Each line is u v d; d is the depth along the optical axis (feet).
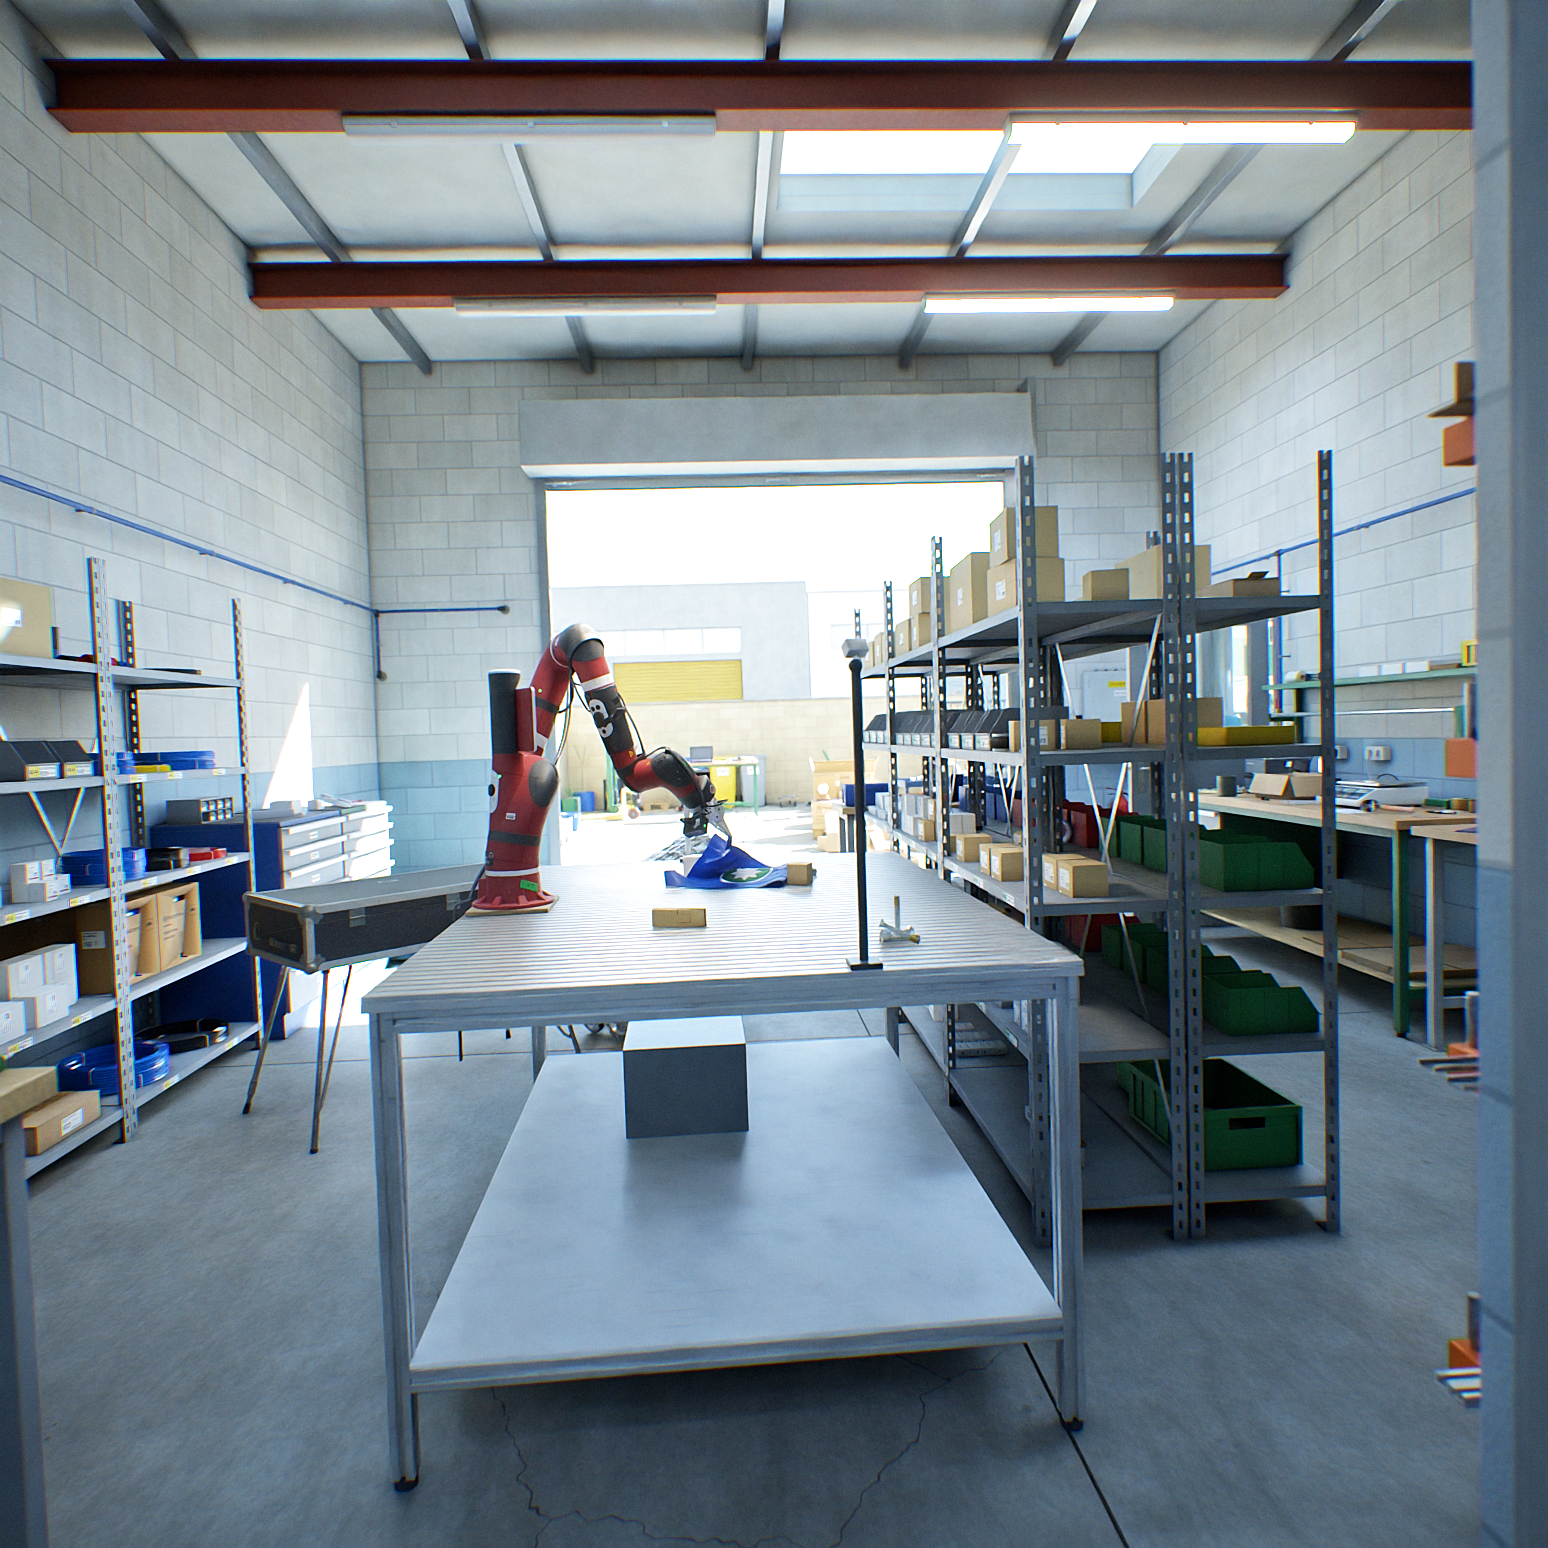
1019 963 5.962
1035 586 8.067
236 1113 11.912
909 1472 5.823
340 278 18.745
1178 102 13.862
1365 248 17.198
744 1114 8.979
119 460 14.231
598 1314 6.209
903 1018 14.809
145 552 14.804
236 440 17.779
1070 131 13.697
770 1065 10.741
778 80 13.572
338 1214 9.260
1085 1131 9.639
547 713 9.142
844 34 13.363
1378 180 16.810
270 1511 5.684
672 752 8.777
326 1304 7.773
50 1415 6.571
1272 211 18.421
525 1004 5.721
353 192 16.797
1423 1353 6.751
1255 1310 7.301
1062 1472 5.785
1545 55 2.134
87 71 13.076
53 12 12.507
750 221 18.173
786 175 17.826
